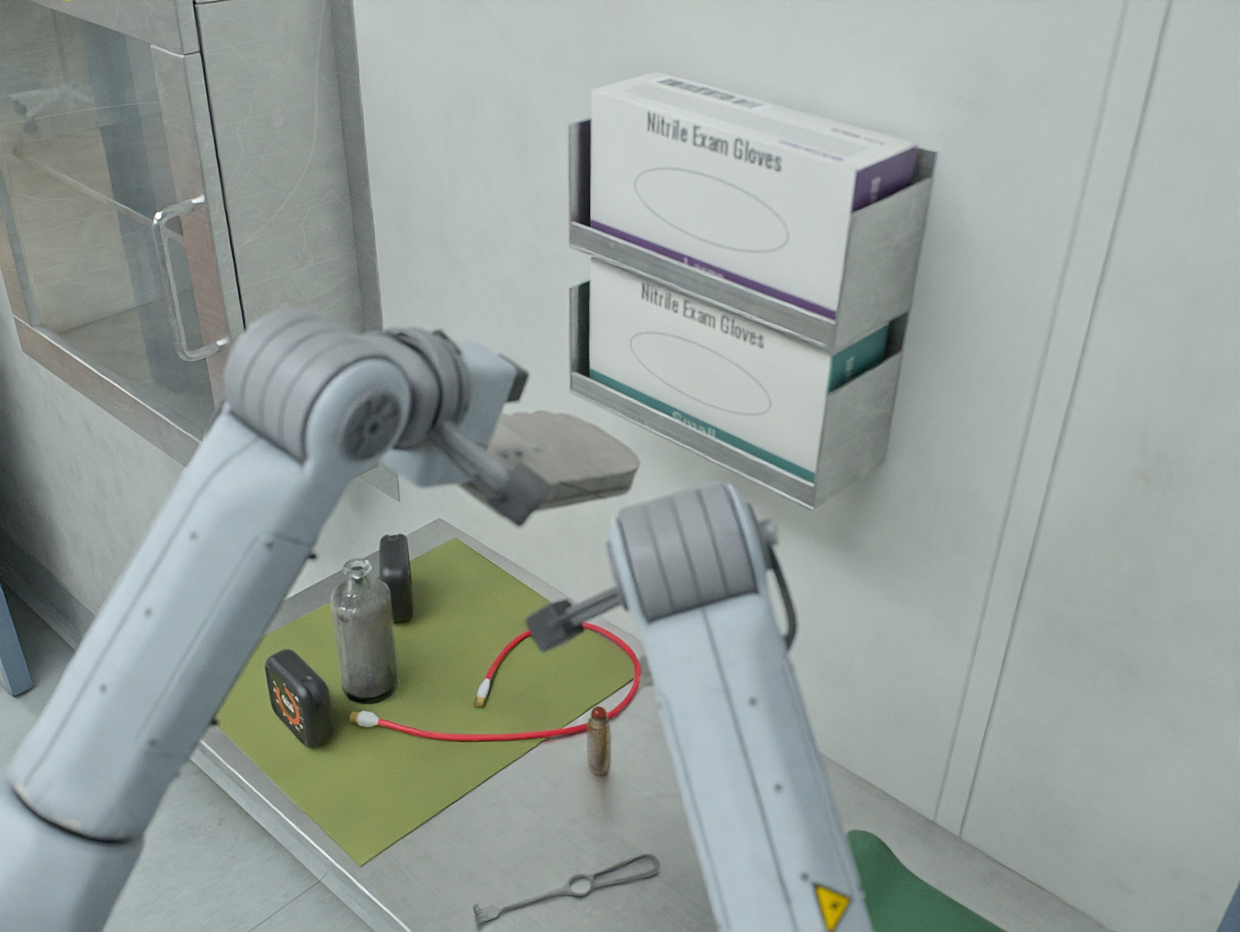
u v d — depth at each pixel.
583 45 1.036
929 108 0.846
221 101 1.192
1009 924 1.032
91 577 2.516
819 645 1.133
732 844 0.610
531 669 1.271
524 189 1.157
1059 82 0.779
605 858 1.075
